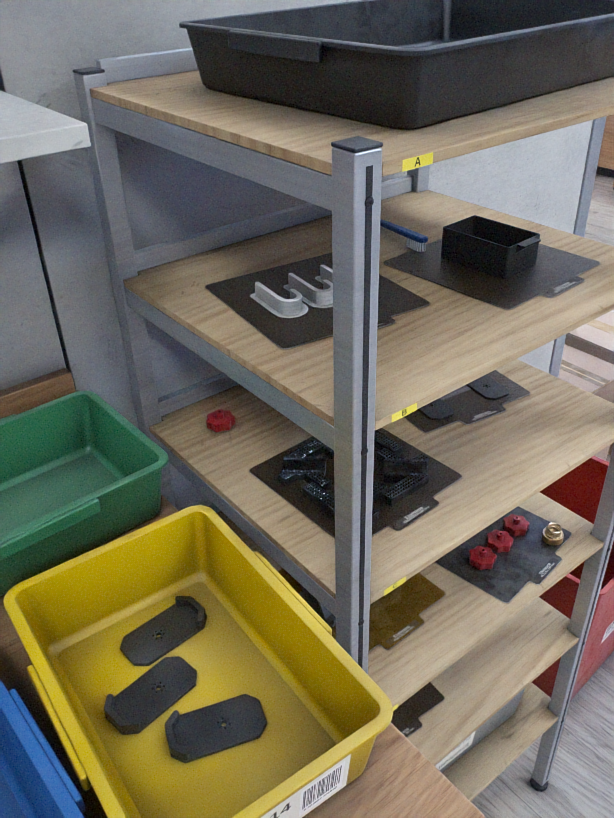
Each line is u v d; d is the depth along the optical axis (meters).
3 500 0.818
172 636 0.653
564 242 0.943
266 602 0.624
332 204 0.516
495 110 0.630
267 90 0.664
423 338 0.737
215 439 0.964
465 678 1.145
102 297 0.943
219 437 0.967
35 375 0.930
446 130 0.575
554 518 1.133
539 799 1.439
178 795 0.537
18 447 0.836
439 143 0.543
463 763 1.251
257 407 1.025
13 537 0.665
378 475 0.891
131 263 0.876
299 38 0.594
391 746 0.569
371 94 0.576
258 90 0.673
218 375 1.056
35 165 0.823
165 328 0.830
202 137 0.624
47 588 0.626
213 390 1.050
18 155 0.558
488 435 0.957
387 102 0.568
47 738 0.581
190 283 0.862
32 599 0.621
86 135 0.584
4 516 0.795
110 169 0.812
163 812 0.527
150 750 0.567
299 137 0.567
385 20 0.872
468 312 0.783
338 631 0.755
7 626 0.675
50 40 0.780
